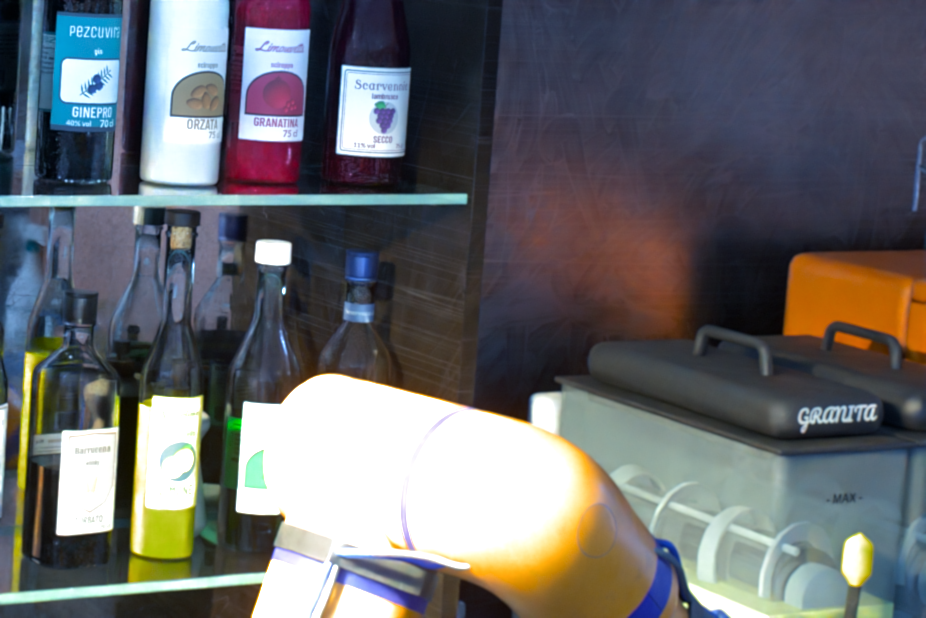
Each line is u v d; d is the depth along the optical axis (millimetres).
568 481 1717
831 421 2386
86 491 2387
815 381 2456
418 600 1817
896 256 2851
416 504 1766
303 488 1846
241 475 2481
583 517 1712
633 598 1754
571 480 1718
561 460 1728
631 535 1748
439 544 1757
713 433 2419
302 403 1876
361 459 1810
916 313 2669
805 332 2817
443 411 1805
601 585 1734
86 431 2379
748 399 2401
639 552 1756
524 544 1712
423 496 1761
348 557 1789
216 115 2410
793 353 2611
